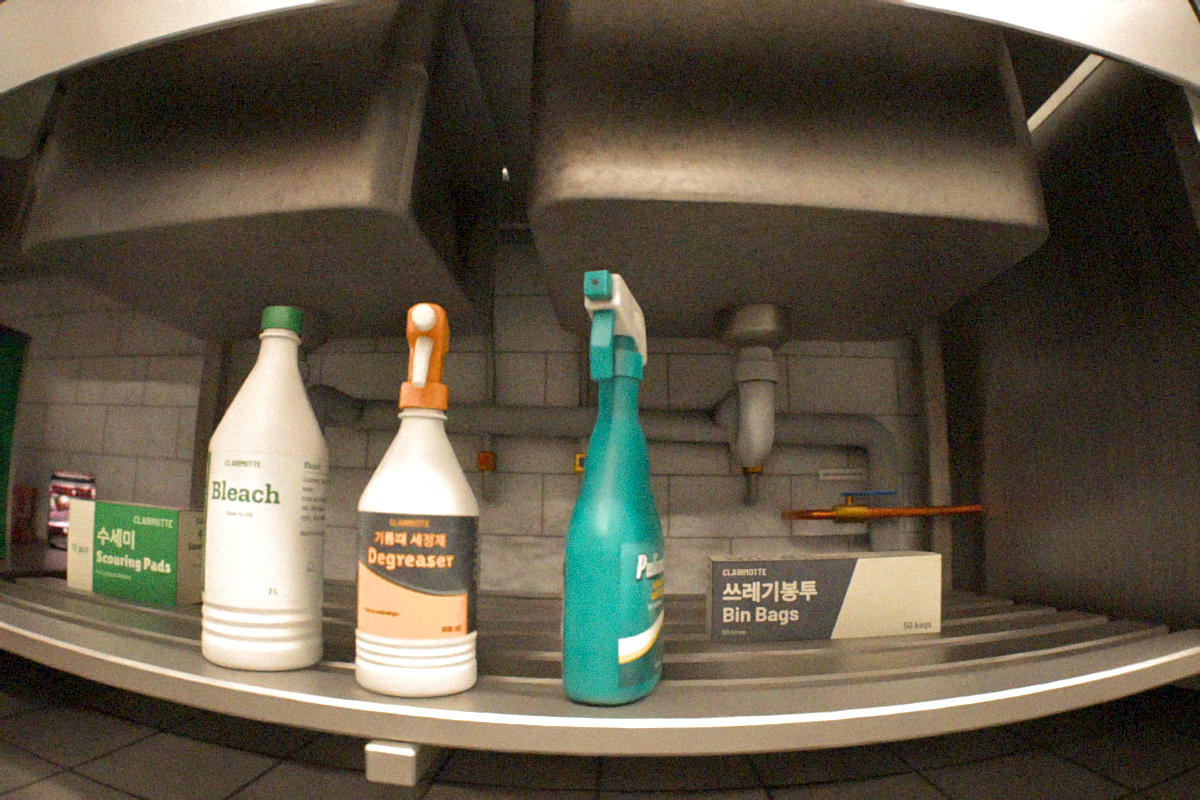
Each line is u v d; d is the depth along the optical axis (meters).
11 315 1.090
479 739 0.324
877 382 1.026
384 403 0.957
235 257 0.571
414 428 0.400
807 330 0.811
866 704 0.334
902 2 0.345
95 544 0.543
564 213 0.503
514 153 0.851
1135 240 0.533
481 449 1.017
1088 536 0.615
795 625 0.539
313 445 0.419
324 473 0.431
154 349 1.062
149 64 0.514
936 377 0.943
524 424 0.945
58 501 0.817
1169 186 0.469
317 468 0.420
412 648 0.353
